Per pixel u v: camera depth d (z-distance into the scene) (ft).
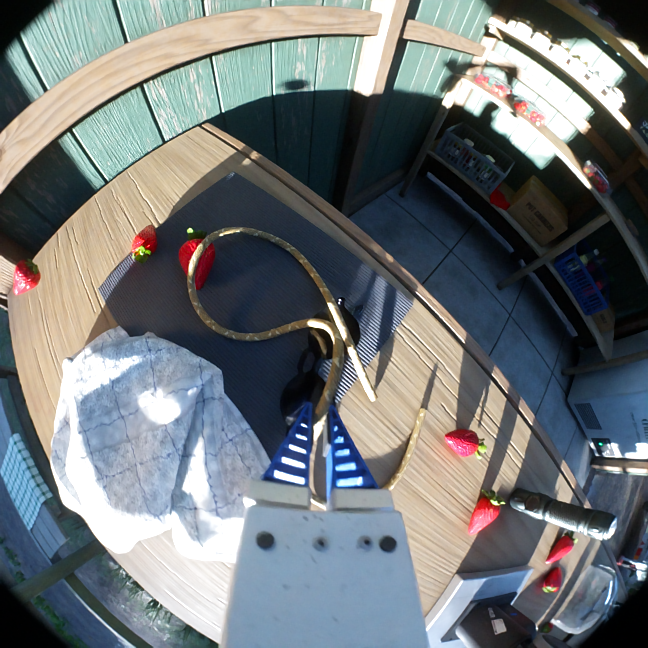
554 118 2.029
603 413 2.758
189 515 0.395
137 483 0.382
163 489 0.396
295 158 2.188
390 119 2.640
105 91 0.504
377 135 2.802
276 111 1.523
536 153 2.802
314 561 0.170
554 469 0.640
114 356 0.472
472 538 0.550
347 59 1.388
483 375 0.740
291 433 0.397
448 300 4.175
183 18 0.478
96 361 0.450
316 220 0.854
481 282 4.426
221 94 1.094
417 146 3.996
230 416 0.608
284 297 0.742
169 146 0.950
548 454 0.674
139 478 0.389
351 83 1.690
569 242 2.506
